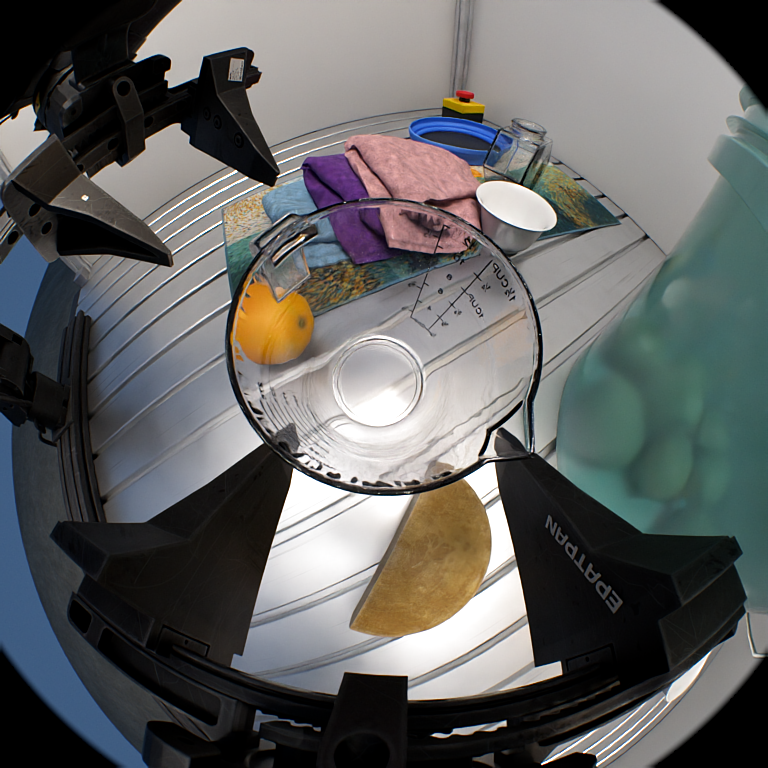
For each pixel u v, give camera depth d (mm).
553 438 212
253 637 157
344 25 215
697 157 130
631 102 164
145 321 271
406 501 201
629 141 228
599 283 271
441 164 239
